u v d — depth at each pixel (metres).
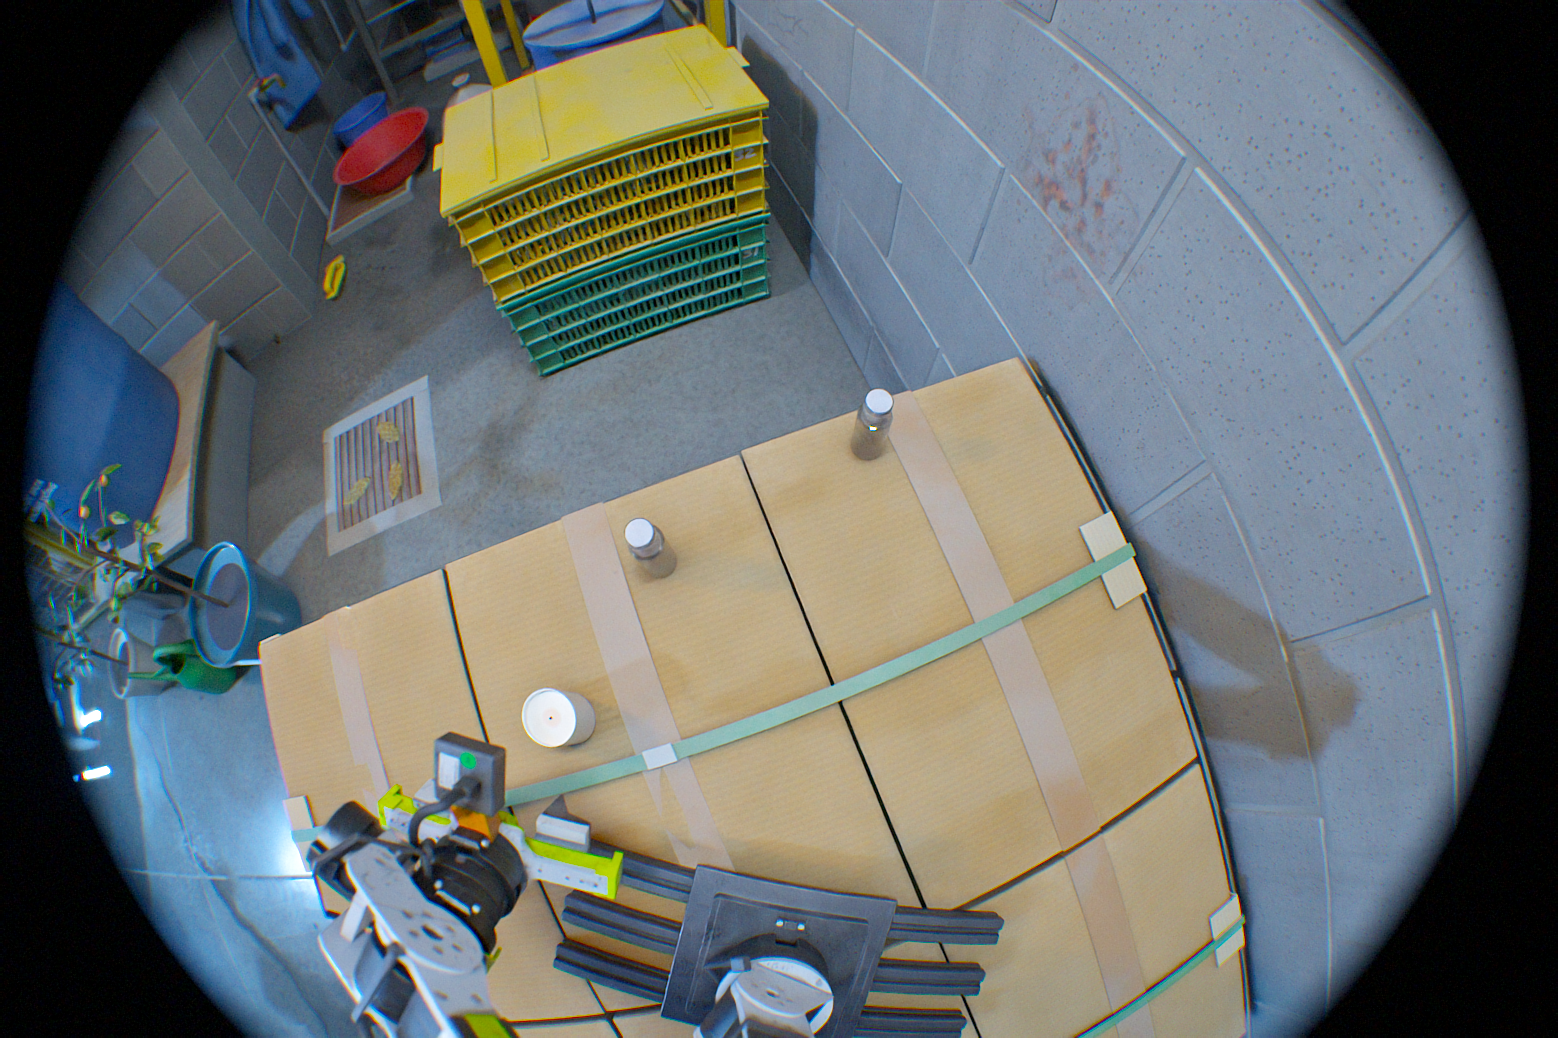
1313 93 0.192
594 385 1.422
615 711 0.557
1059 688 0.558
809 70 0.951
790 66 1.020
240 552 1.010
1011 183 0.604
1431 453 0.207
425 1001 0.153
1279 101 0.226
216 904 0.868
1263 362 0.361
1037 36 0.425
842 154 1.003
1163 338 0.476
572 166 0.911
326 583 1.254
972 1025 0.427
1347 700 0.318
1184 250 0.402
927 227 0.845
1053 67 0.433
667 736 0.549
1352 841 0.286
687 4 1.475
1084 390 0.641
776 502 0.628
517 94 0.977
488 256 1.011
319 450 1.384
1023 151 0.552
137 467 0.873
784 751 0.545
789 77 1.053
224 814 0.997
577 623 0.587
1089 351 0.604
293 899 0.938
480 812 0.296
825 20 0.791
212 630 0.978
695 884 0.468
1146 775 0.518
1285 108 0.224
